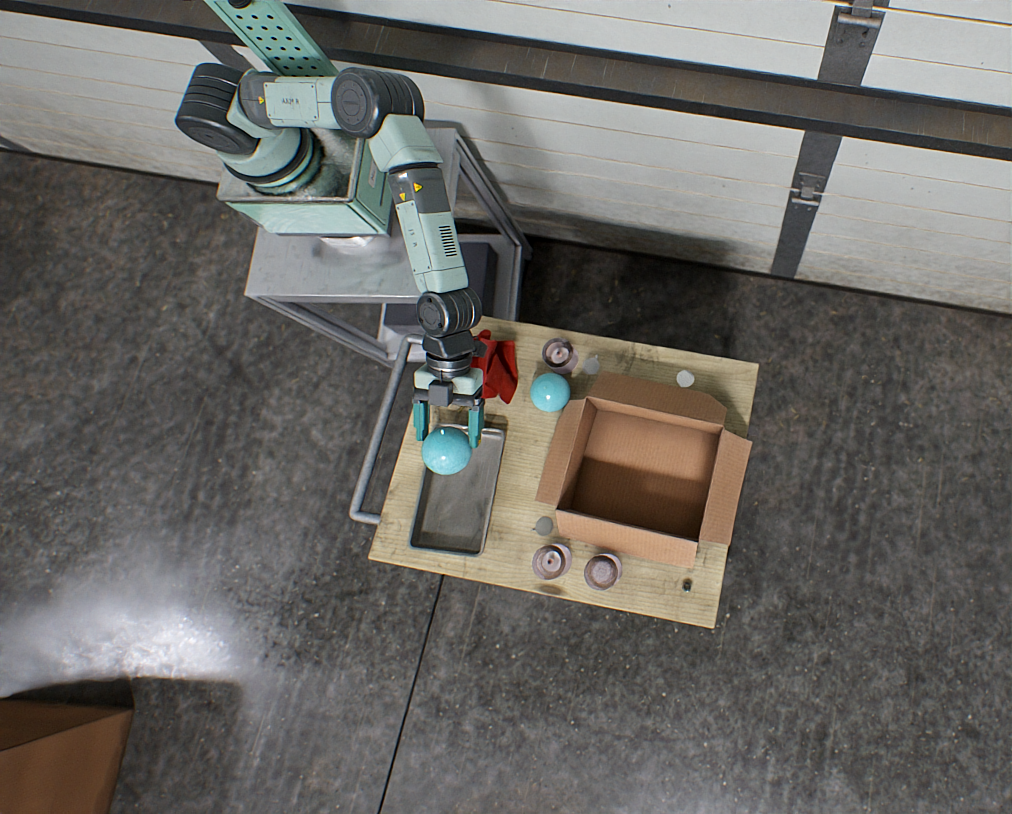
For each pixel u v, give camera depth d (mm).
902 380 2158
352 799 1883
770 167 1580
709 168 1636
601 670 1955
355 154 1308
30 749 1656
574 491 1354
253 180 1260
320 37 1321
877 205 1659
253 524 2085
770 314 2225
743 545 2037
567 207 2009
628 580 1316
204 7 1346
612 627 1985
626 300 2249
